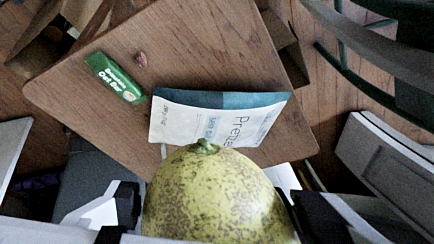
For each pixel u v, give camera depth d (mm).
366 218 1912
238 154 125
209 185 108
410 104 732
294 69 1016
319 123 1455
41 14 964
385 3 594
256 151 494
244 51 336
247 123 370
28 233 89
